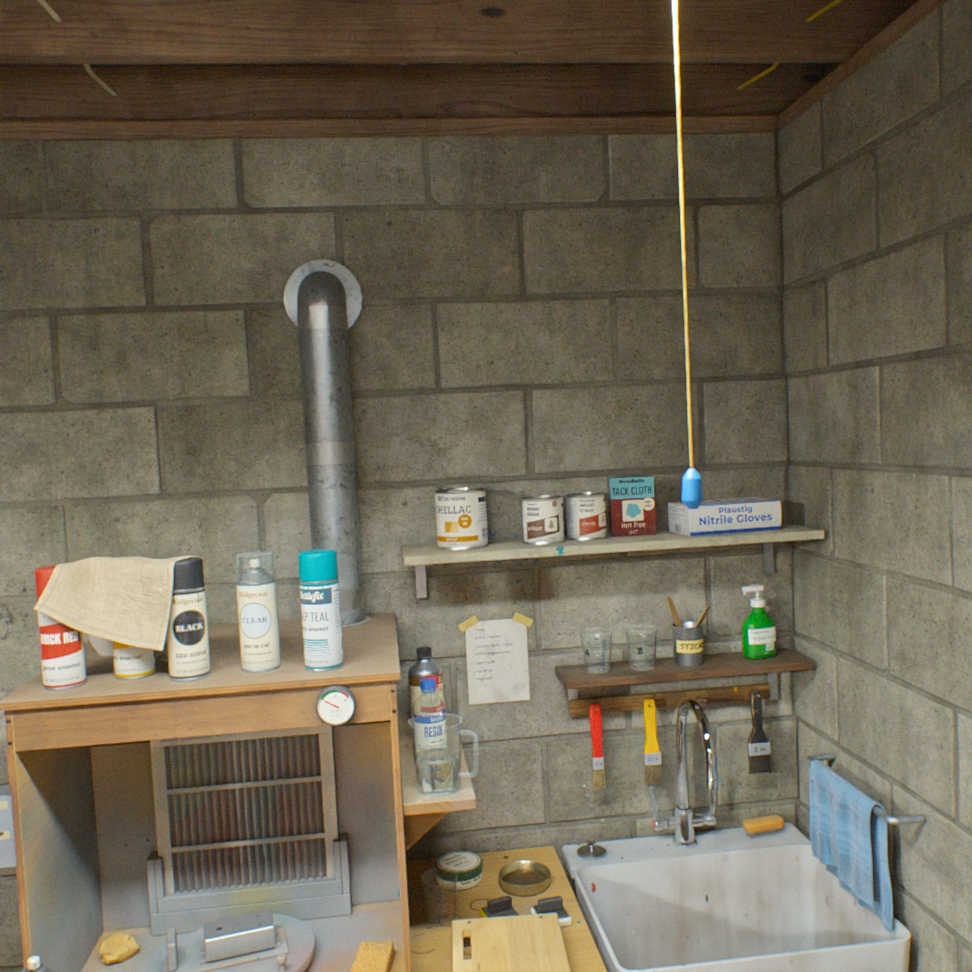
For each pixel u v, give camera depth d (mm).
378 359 2017
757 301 2111
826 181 1886
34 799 1516
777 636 2164
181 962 1635
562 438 2074
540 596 2088
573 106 2104
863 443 1799
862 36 1778
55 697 1453
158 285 1954
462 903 1868
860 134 1748
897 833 1755
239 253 1970
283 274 1983
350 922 1815
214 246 1964
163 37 1628
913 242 1605
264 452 1998
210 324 1971
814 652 2056
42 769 1557
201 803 1824
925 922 1676
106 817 1815
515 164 2031
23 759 1480
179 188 1949
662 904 2018
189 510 1986
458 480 2056
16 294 1922
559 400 2068
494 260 2035
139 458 1968
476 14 1690
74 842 1690
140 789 1820
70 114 1977
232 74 2012
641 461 2098
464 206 2027
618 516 1999
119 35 1619
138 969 1686
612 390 2082
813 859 2041
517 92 2087
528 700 2096
